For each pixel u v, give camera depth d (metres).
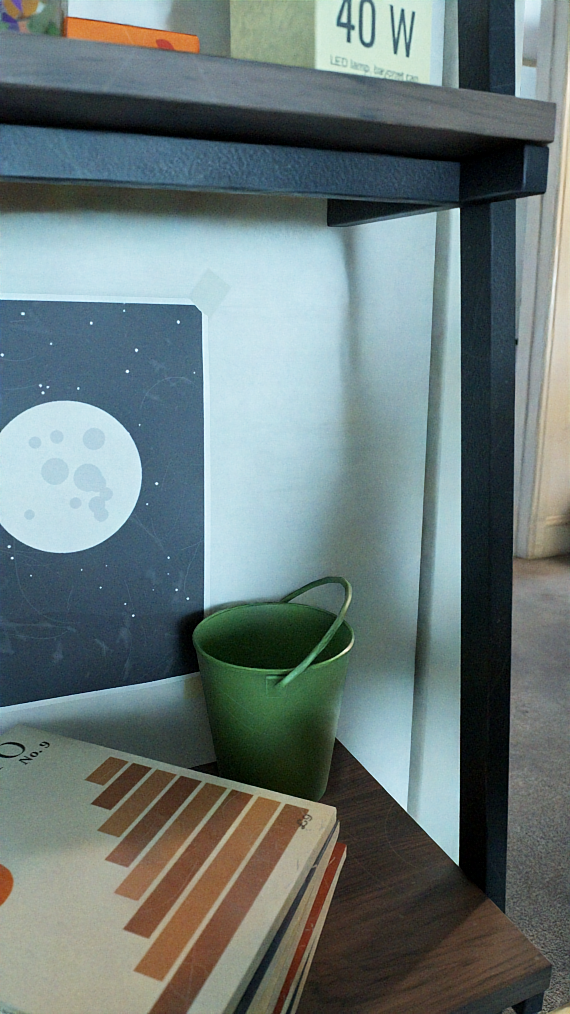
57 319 0.447
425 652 0.614
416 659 0.627
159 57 0.246
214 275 0.482
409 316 0.549
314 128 0.293
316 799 0.496
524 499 2.699
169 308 0.475
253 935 0.331
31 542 0.472
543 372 2.552
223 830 0.398
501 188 0.332
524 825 1.340
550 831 1.324
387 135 0.305
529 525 2.697
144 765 0.455
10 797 0.424
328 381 0.535
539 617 2.227
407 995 0.357
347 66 0.295
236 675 0.448
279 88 0.264
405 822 0.480
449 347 0.549
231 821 0.405
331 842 0.410
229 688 0.455
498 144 0.321
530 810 1.380
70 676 0.504
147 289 0.468
